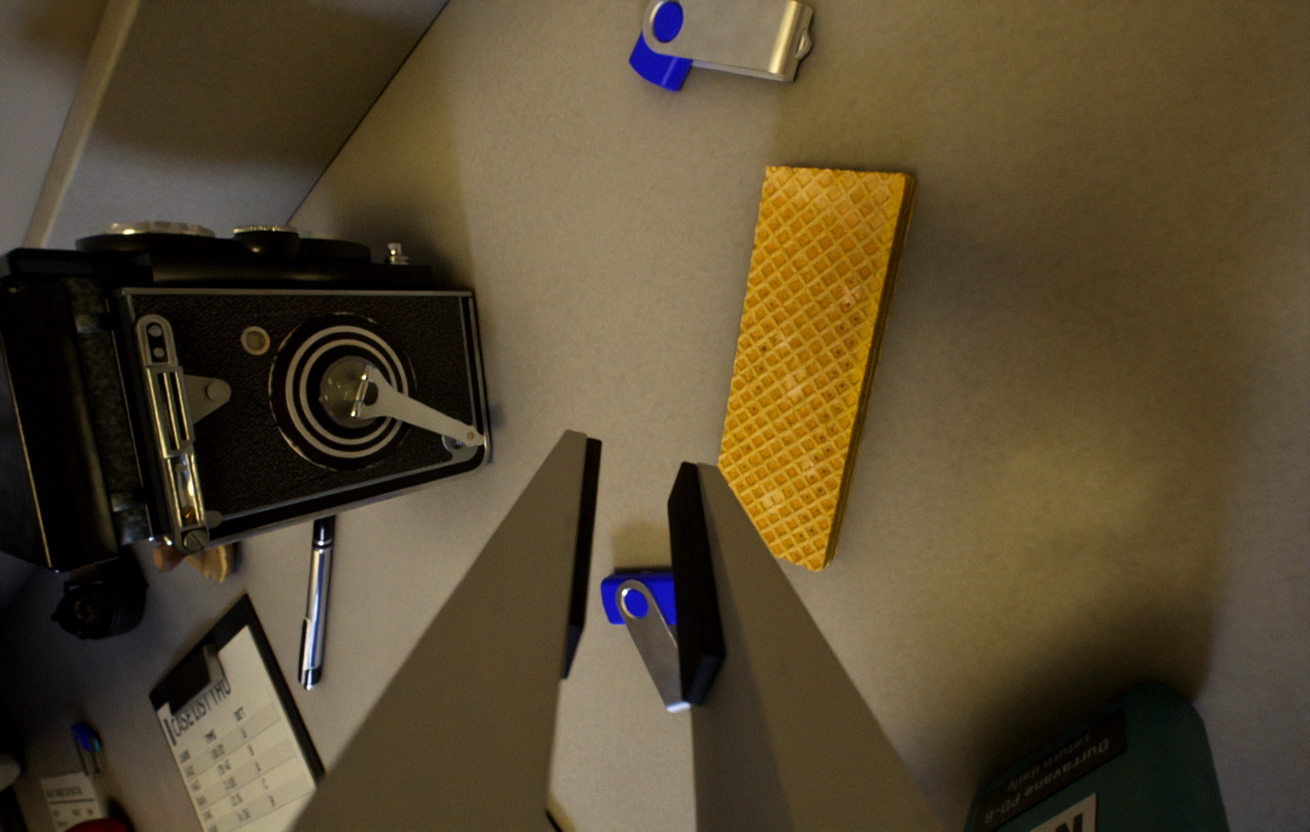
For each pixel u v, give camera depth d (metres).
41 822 0.861
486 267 0.266
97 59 0.224
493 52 0.246
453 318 0.261
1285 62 0.135
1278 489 0.146
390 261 0.258
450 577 0.312
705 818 0.053
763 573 0.064
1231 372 0.147
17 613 0.754
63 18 0.216
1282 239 0.140
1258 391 0.145
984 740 0.190
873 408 0.192
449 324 0.259
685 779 0.253
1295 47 0.134
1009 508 0.176
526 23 0.236
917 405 0.185
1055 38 0.155
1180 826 0.114
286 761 0.428
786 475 0.196
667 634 0.233
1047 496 0.171
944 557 0.188
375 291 0.234
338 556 0.362
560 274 0.246
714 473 0.083
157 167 0.268
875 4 0.174
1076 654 0.173
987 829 0.161
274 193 0.311
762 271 0.190
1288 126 0.136
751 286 0.192
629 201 0.225
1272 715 0.153
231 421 0.196
